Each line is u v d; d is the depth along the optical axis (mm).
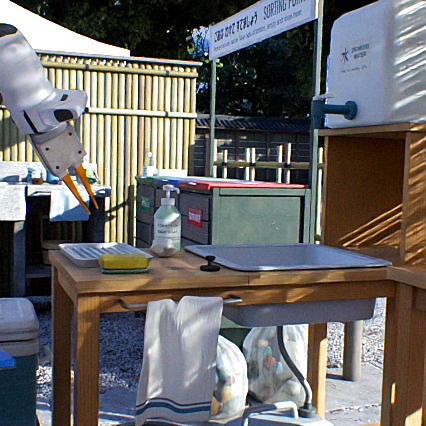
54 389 1679
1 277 4346
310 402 1769
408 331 1425
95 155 4492
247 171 4176
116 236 4593
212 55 4051
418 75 1594
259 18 3396
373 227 1977
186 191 3137
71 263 1489
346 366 2968
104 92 4478
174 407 1317
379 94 1597
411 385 1436
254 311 1472
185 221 3098
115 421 2433
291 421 1729
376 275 1510
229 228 2819
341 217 1936
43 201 4267
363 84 1660
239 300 1354
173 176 3971
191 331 1300
